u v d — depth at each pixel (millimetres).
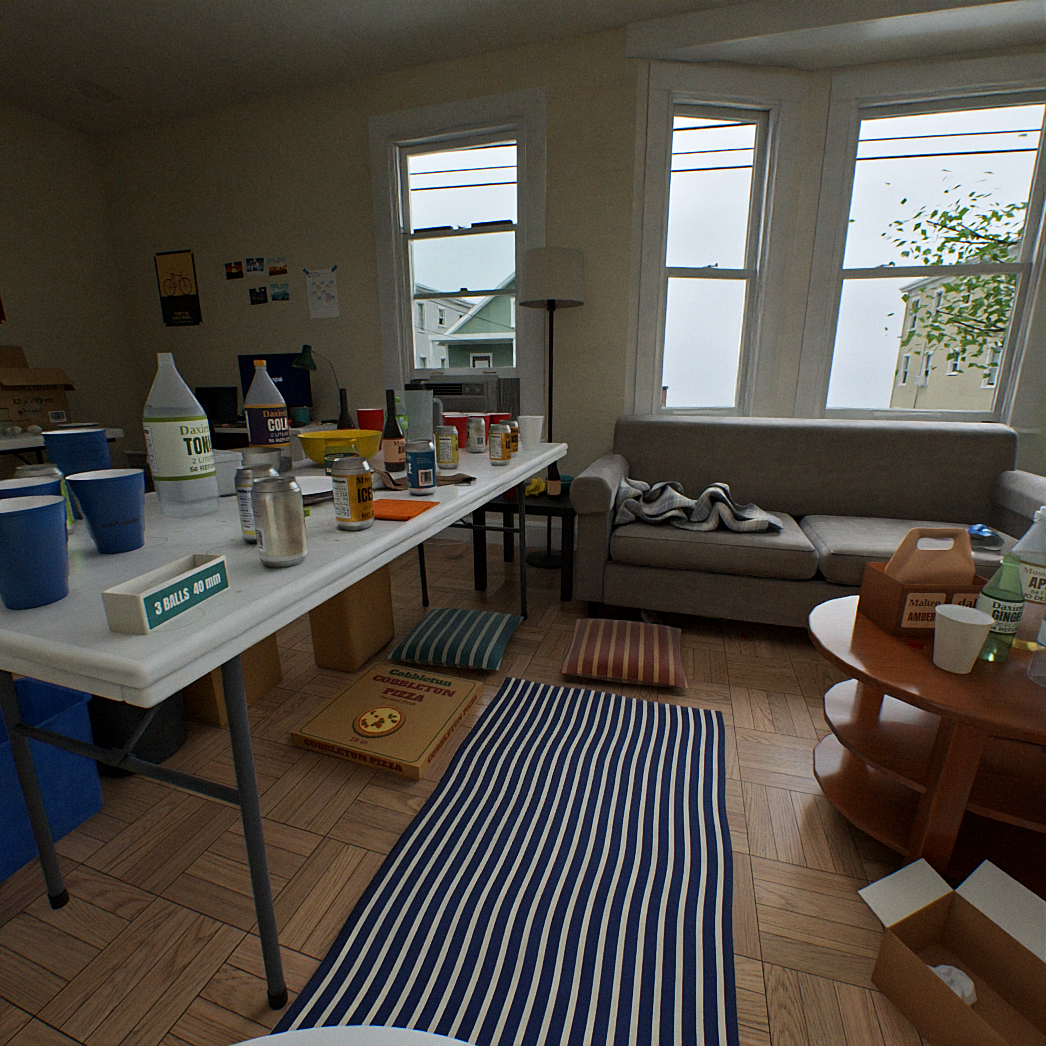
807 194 2651
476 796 1267
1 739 1197
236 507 1077
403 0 2206
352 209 3001
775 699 1661
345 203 3004
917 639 1091
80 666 491
